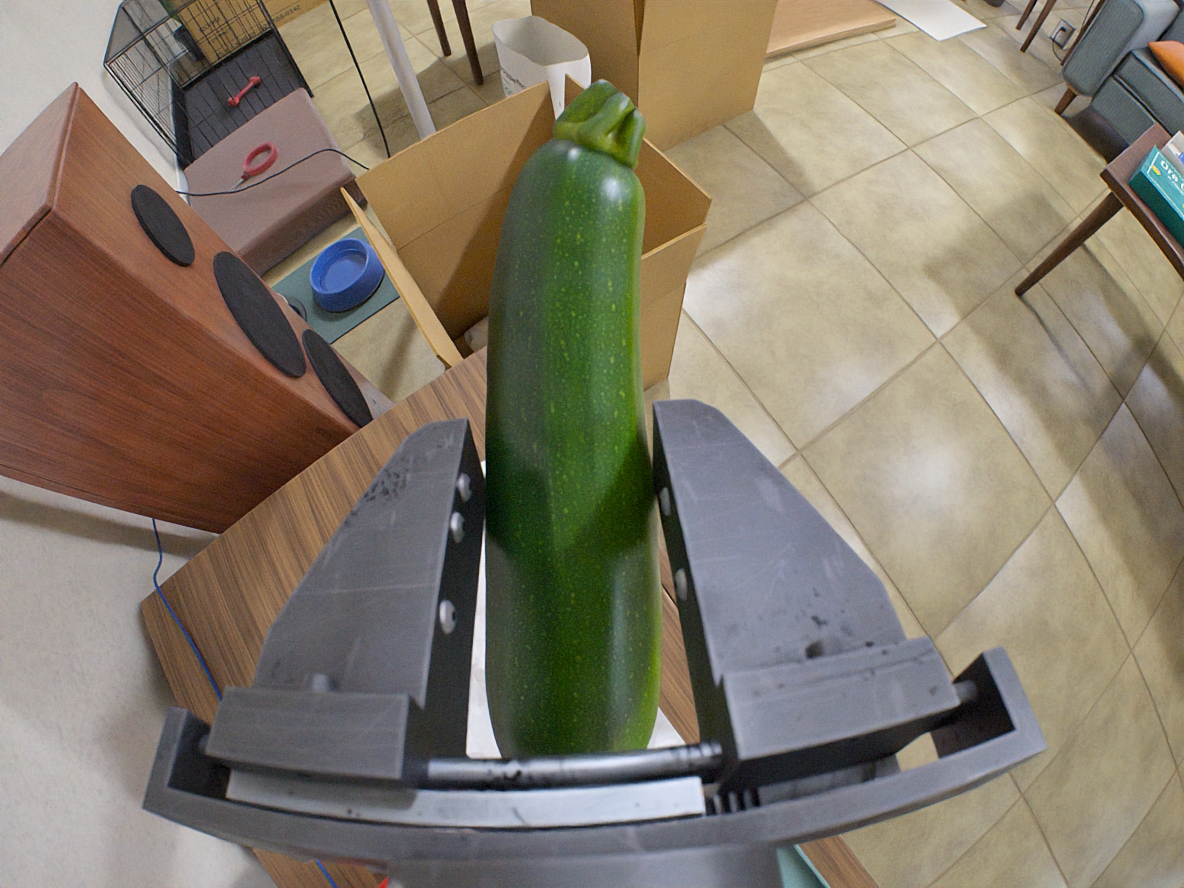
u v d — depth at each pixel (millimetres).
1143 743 721
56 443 264
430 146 611
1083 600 835
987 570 869
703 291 1045
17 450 236
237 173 1087
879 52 1306
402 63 707
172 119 1265
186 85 1405
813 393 979
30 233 158
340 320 1056
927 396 971
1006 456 930
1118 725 745
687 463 109
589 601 118
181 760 62
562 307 109
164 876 259
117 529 469
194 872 291
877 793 57
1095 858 655
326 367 578
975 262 1062
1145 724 734
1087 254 1077
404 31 1393
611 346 115
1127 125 1008
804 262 1061
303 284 1090
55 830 192
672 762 69
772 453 949
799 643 77
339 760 59
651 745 357
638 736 129
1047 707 781
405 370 1019
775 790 75
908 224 1092
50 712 256
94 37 771
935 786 56
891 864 723
